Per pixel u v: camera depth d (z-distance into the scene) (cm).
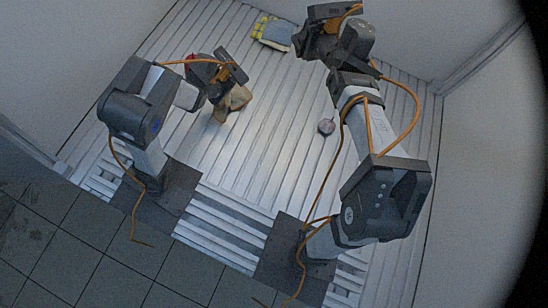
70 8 65.6
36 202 153.1
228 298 141.7
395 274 78.0
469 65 89.9
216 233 79.3
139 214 75.4
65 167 79.9
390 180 35.8
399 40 99.9
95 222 151.8
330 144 93.6
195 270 146.1
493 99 76.7
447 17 83.9
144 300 138.2
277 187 87.4
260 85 101.2
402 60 106.2
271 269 72.2
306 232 62.5
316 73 105.4
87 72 82.9
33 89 65.9
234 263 76.5
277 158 90.2
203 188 80.3
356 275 77.2
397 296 75.3
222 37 109.1
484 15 76.5
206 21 112.1
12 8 51.0
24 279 136.1
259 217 78.1
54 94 73.7
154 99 43.1
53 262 141.2
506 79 73.1
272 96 99.7
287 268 72.0
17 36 55.1
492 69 81.5
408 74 121.1
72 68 76.0
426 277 74.8
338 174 89.5
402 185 39.0
